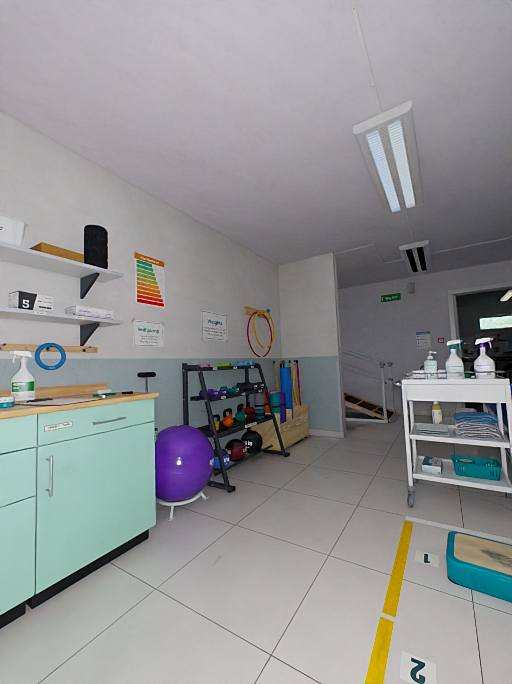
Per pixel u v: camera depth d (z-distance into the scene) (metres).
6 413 1.140
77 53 1.377
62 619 1.176
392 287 5.479
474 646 1.002
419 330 5.214
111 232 2.175
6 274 1.626
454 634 1.048
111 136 1.872
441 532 1.664
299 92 1.618
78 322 1.822
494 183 2.542
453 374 1.950
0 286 1.600
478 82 1.600
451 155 2.169
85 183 2.035
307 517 1.882
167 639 1.072
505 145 2.087
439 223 3.257
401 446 3.341
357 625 1.099
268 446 3.152
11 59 1.392
